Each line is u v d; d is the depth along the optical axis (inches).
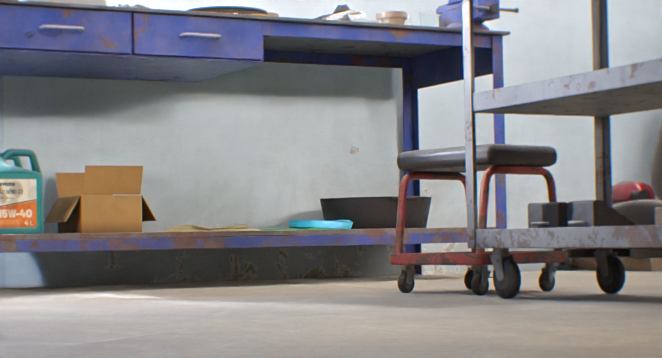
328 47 192.36
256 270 193.47
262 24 167.37
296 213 196.67
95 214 165.55
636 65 104.69
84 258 181.93
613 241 107.26
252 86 194.07
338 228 175.44
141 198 168.13
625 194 208.21
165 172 187.60
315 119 198.56
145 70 172.54
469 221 125.37
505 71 214.31
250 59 166.14
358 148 201.69
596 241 109.15
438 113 208.34
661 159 219.49
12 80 178.19
